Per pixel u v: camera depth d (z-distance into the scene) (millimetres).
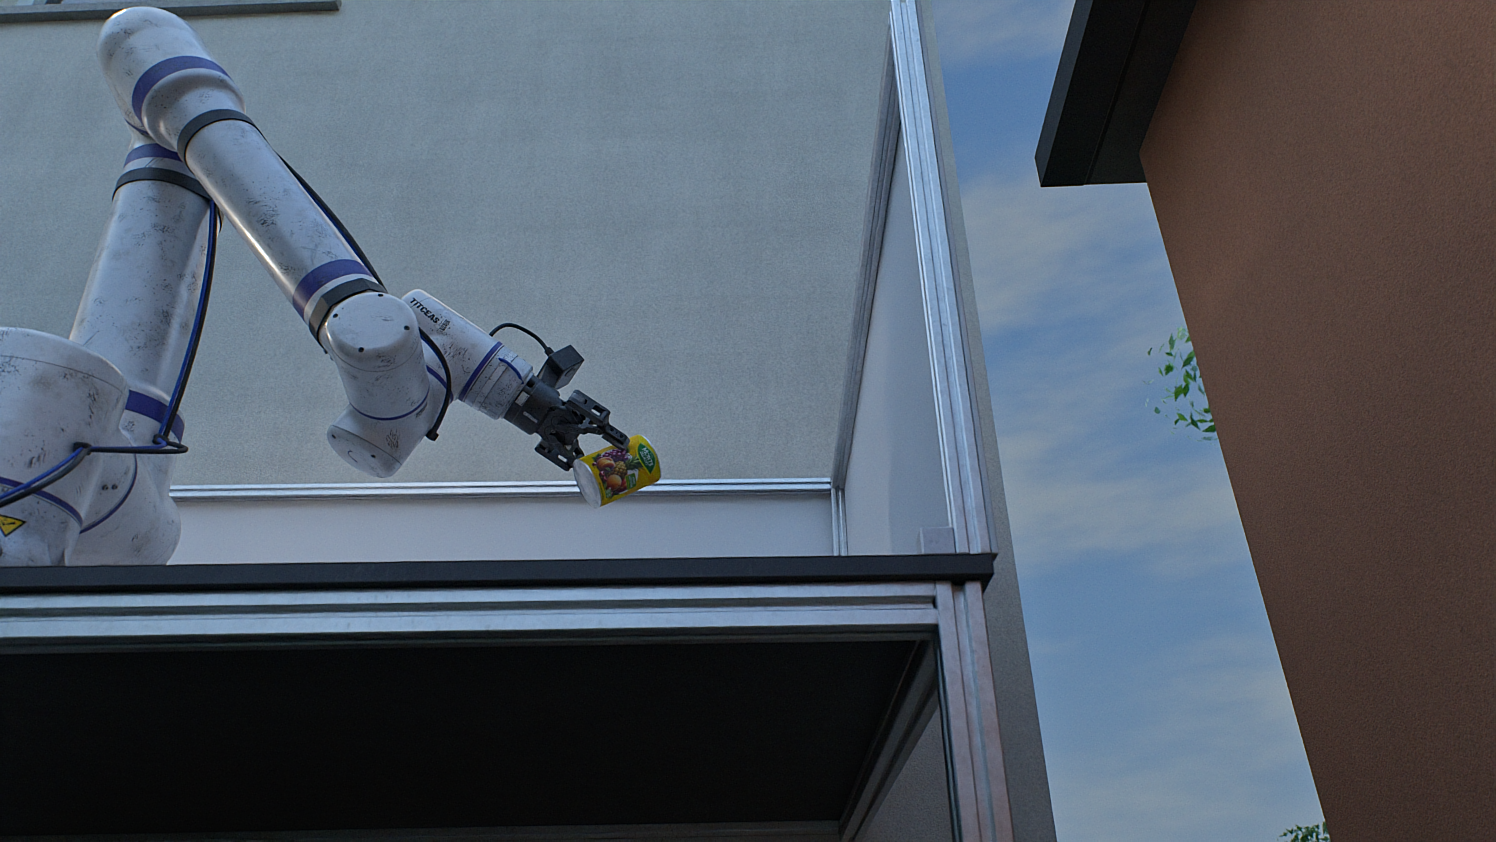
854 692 1149
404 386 1196
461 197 2908
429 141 3028
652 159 2963
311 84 3172
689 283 2723
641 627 825
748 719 1246
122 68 1276
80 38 3319
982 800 768
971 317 2639
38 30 3346
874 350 1688
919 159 1084
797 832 1923
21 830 1846
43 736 1250
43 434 973
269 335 2676
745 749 1389
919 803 2030
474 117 3075
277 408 2557
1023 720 2107
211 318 2710
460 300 2717
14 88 3203
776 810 1821
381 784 1548
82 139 3076
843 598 842
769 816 1876
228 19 3346
